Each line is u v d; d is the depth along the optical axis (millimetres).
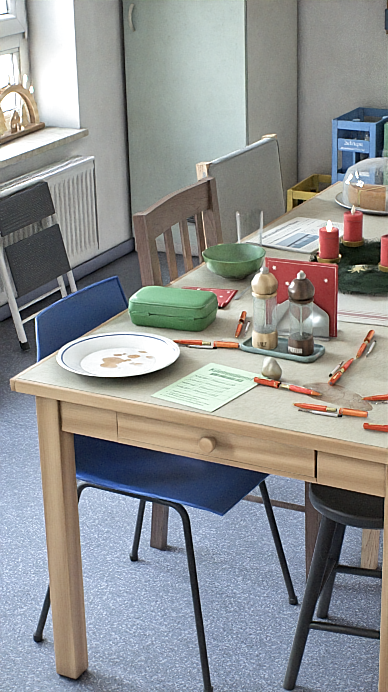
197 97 5714
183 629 3241
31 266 5011
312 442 2499
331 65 5968
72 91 5580
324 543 2905
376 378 2749
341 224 3778
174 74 5728
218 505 2850
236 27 5521
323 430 2520
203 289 3298
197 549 3600
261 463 2617
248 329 3034
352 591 3382
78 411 2795
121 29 5799
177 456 3107
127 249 6104
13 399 4582
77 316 3127
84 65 5583
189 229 5950
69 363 2825
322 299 2943
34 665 3115
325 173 6157
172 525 3728
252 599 3360
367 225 3791
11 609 3343
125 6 5730
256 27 5598
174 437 2695
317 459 2558
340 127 5696
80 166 5438
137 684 3036
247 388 2713
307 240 3641
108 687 3028
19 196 4986
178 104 5768
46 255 5095
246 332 3011
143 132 5895
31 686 3038
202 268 3460
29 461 4128
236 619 3277
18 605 3360
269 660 3111
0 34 5385
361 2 5806
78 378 2789
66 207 5386
